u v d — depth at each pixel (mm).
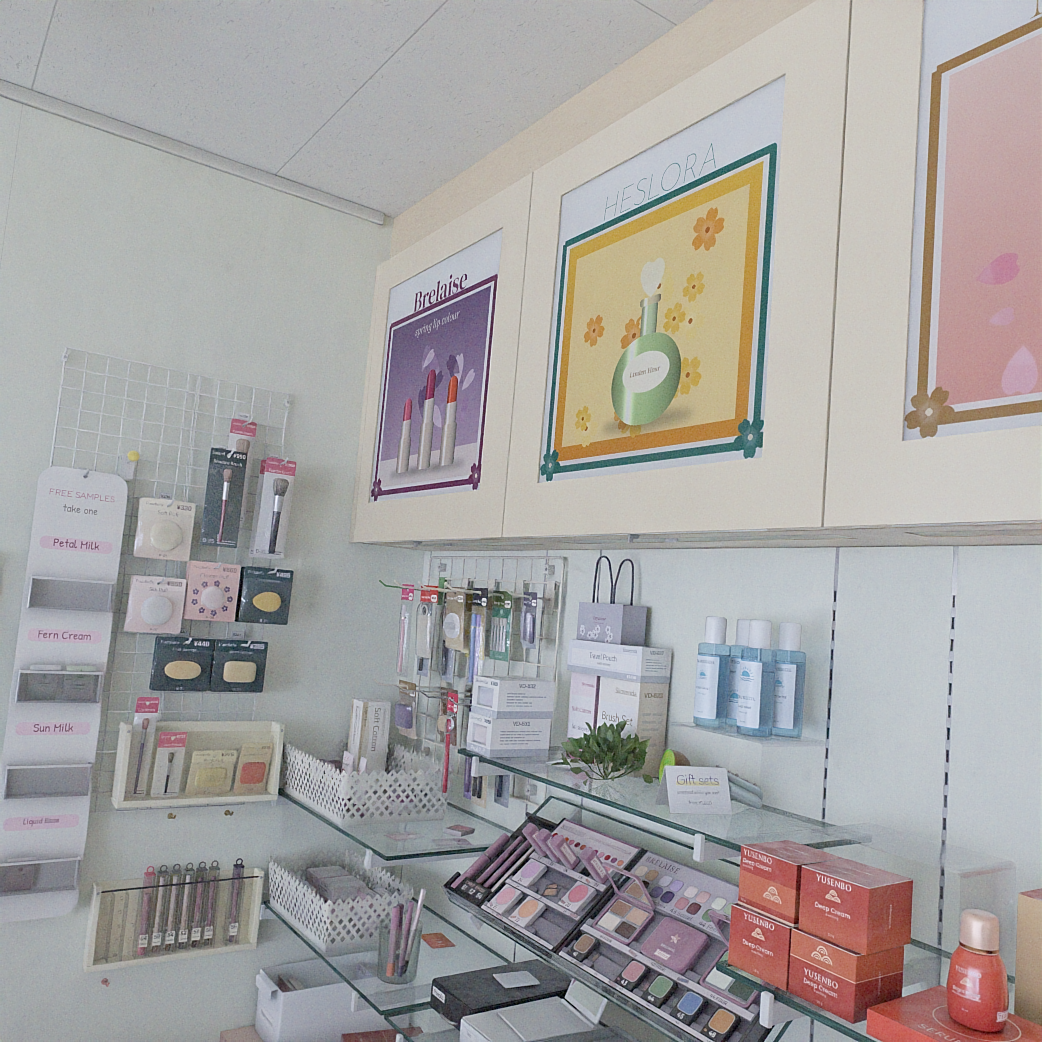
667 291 1221
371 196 1958
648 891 1215
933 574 1058
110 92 1625
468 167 1791
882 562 1114
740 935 893
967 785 996
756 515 1040
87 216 1696
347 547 1977
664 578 1426
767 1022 832
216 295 1829
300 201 1935
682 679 1369
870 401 934
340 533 1969
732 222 1136
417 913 1543
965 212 877
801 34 1071
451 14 1330
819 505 970
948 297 882
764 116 1112
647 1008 1050
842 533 1017
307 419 1932
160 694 1738
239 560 1842
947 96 908
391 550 2038
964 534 938
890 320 926
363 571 1997
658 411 1207
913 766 1050
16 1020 1598
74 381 1676
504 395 1520
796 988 836
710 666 1148
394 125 1656
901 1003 785
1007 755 965
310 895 1652
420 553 2079
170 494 1750
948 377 872
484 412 1578
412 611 2064
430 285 1809
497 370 1549
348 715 1969
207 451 1797
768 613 1250
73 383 1675
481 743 1445
